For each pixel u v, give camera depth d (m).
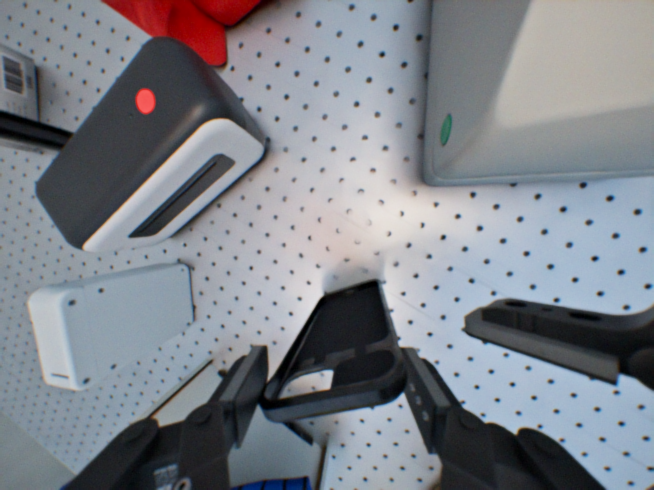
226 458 0.052
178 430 0.069
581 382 0.206
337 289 0.243
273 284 0.258
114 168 0.161
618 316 0.059
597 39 0.064
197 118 0.146
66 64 0.273
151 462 0.060
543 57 0.069
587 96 0.072
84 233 0.181
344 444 0.271
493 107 0.081
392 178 0.214
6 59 0.258
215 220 0.262
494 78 0.079
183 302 0.271
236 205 0.253
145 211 0.192
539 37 0.067
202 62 0.159
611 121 0.078
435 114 0.142
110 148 0.159
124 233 0.203
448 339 0.226
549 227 0.194
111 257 0.305
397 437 0.254
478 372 0.225
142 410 0.337
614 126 0.080
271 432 0.261
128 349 0.208
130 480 0.059
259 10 0.217
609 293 0.192
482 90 0.087
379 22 0.197
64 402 0.375
